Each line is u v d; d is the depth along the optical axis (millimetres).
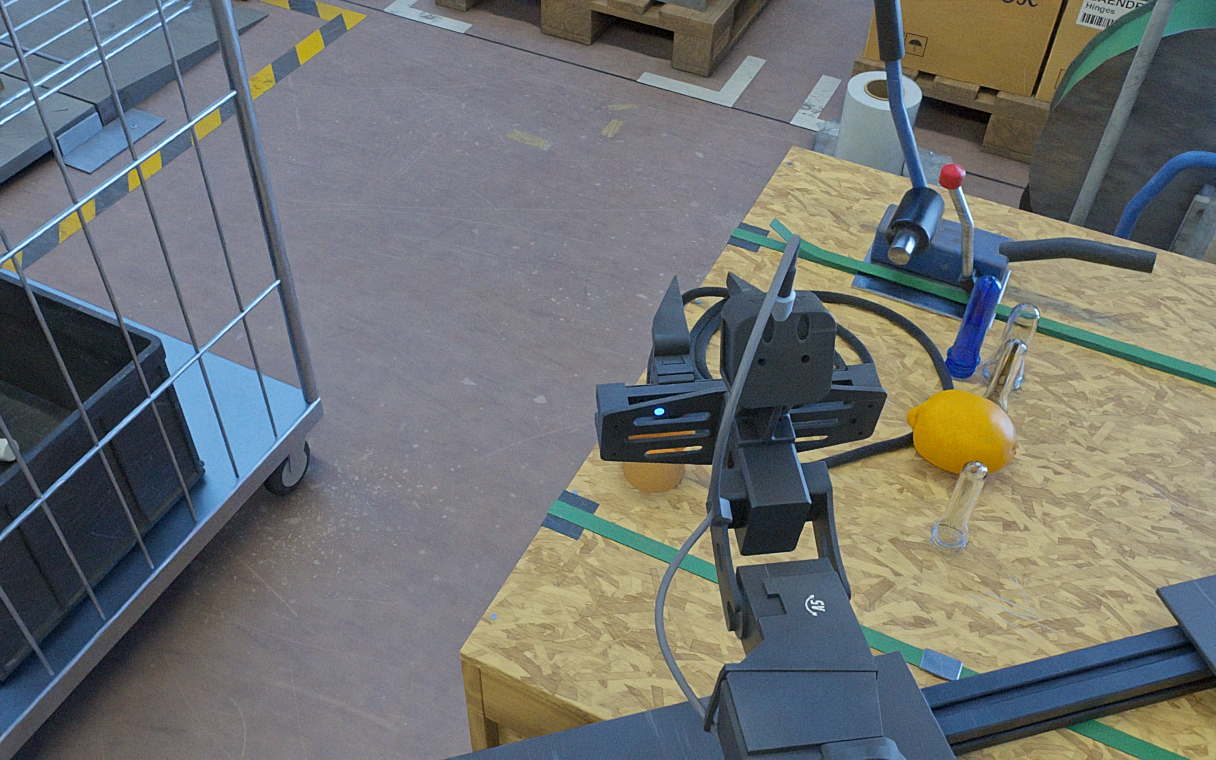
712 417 576
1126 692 827
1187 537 975
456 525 1787
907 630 902
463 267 2240
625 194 2426
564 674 868
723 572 529
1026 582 938
